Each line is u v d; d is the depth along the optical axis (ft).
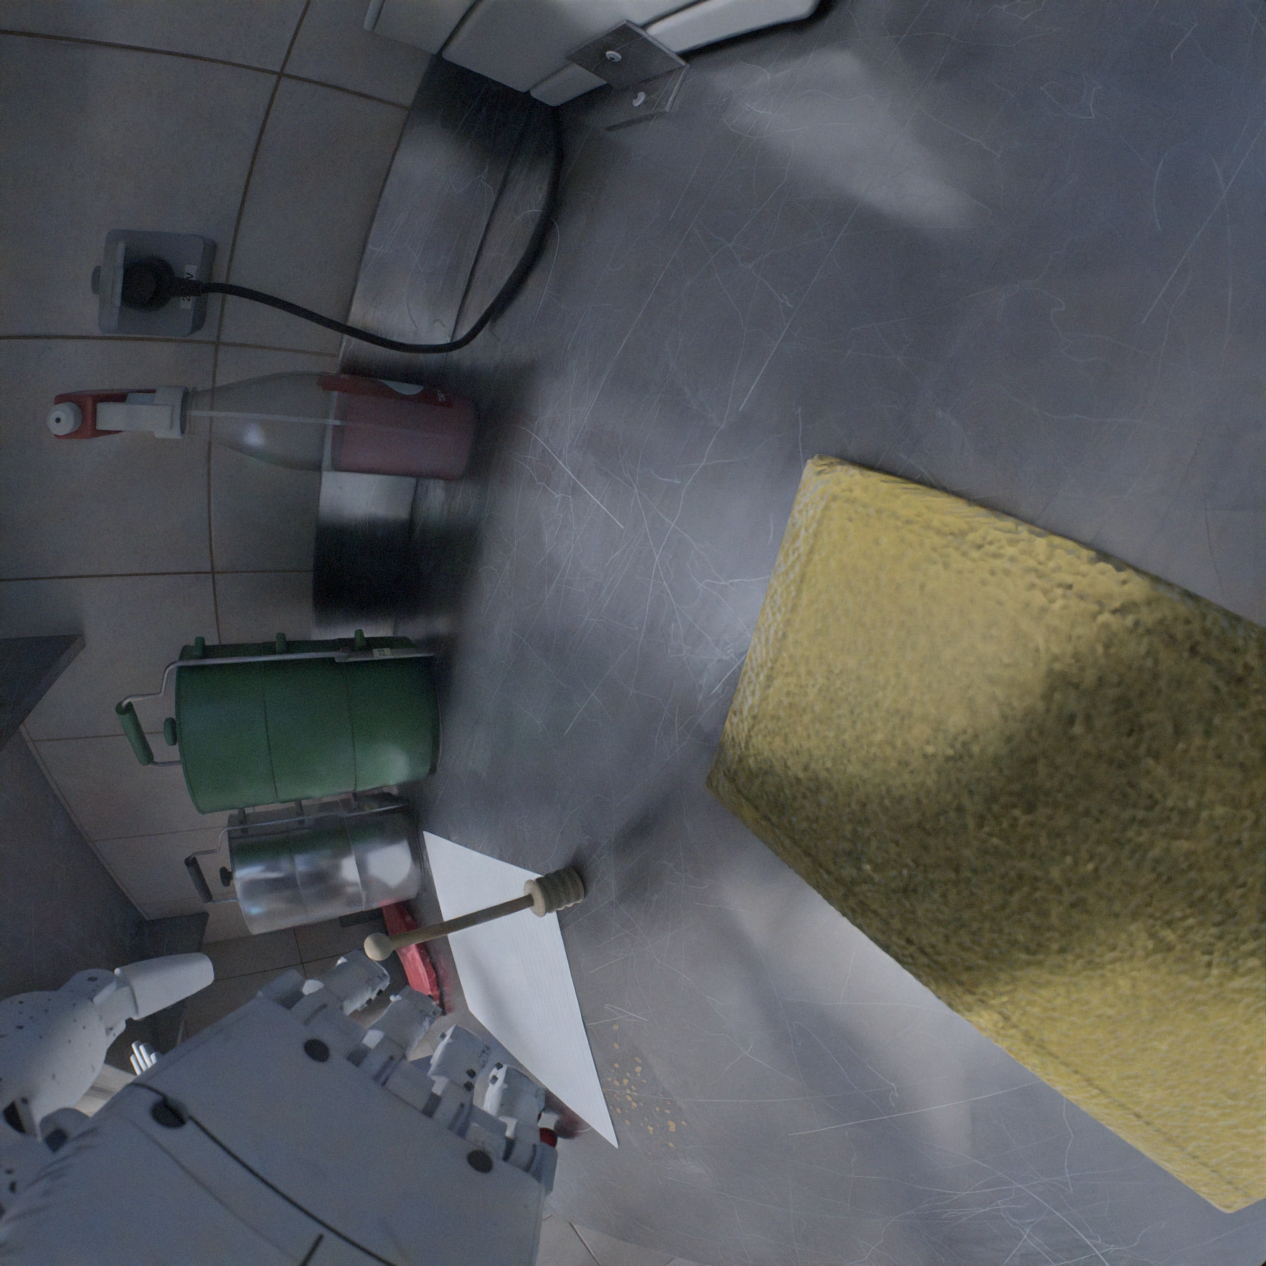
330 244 0.904
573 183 0.708
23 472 0.705
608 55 0.467
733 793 0.444
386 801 1.675
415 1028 0.345
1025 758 0.243
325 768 1.066
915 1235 0.266
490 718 1.007
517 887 0.967
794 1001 0.443
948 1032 0.307
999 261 0.260
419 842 1.623
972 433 0.308
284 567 1.378
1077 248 0.210
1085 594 0.217
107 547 0.973
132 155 0.483
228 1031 0.186
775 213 0.413
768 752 0.408
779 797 0.400
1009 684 0.253
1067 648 0.225
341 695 1.096
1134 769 0.188
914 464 0.349
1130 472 0.219
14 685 0.769
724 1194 0.504
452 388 1.156
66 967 0.878
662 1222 0.634
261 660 0.991
